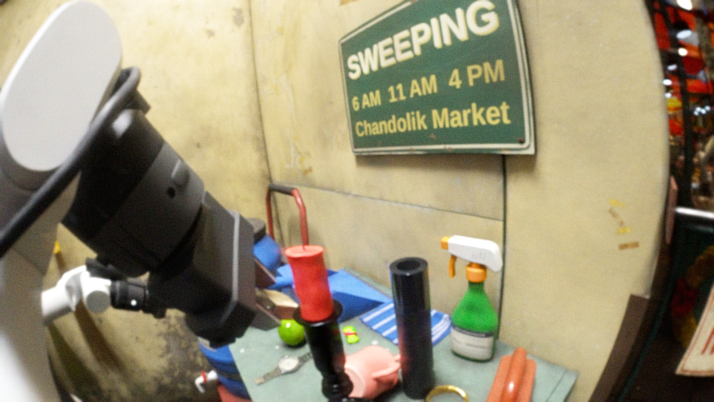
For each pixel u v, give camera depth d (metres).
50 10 0.478
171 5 0.941
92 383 0.813
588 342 0.337
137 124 0.126
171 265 0.158
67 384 0.688
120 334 0.955
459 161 0.485
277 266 0.926
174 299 0.163
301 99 0.915
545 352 0.405
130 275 0.140
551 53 0.309
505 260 0.454
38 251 0.062
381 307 0.641
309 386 0.436
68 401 0.179
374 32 0.551
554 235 0.370
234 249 0.210
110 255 0.124
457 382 0.405
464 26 0.389
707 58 0.206
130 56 0.886
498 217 0.445
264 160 1.327
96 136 0.080
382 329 0.569
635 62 0.220
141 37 0.896
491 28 0.355
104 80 0.093
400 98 0.544
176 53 1.010
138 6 0.845
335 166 0.832
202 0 1.021
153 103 0.991
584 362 0.342
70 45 0.069
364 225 0.780
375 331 0.572
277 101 1.093
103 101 0.094
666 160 0.220
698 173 1.726
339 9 0.642
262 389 0.429
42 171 0.058
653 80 0.207
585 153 0.310
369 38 0.568
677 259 0.359
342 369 0.266
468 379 0.406
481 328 0.420
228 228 0.216
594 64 0.267
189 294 0.164
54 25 0.053
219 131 1.184
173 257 0.158
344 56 0.654
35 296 0.057
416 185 0.585
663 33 2.206
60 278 0.768
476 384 0.392
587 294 0.336
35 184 0.056
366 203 0.747
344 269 0.879
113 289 0.475
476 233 0.489
